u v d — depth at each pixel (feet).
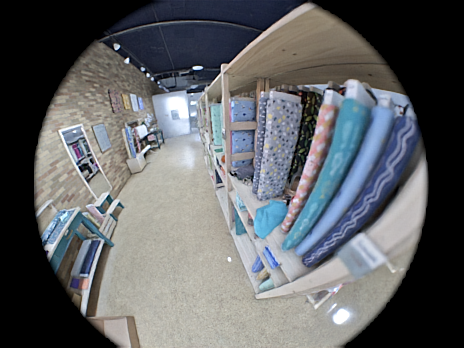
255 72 1.675
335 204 0.757
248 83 2.635
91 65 2.895
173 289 3.081
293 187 2.399
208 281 3.457
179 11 3.066
